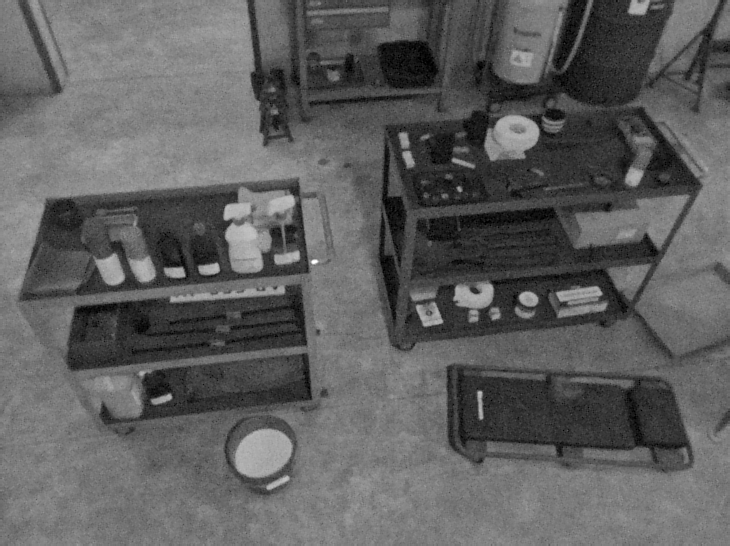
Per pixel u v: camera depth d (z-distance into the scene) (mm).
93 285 1898
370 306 2999
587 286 2853
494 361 2806
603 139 2457
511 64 3876
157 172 3622
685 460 2511
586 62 4006
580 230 2491
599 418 2485
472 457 2408
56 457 2465
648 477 2460
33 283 1856
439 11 4107
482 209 2153
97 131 3868
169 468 2444
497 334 2905
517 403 2522
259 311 2311
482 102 4166
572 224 2556
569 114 2521
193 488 2394
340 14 3492
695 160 2347
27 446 2492
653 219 3445
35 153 3714
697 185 2224
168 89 4191
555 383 2588
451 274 2476
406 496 2390
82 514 2320
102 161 3677
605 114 2549
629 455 2520
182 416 2417
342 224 3368
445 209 2126
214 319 2298
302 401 2469
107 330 2251
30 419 2571
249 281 1881
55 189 3507
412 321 2790
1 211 3380
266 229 2067
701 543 2297
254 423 2365
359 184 3588
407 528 2311
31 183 3536
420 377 2742
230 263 1969
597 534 2310
